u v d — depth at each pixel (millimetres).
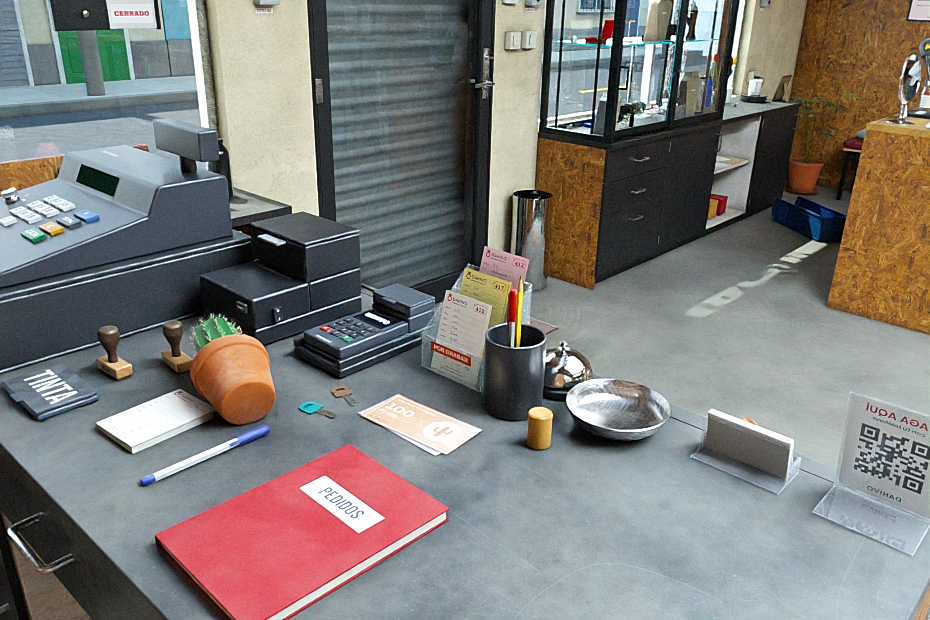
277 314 1061
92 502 743
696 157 4373
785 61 5988
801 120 6242
